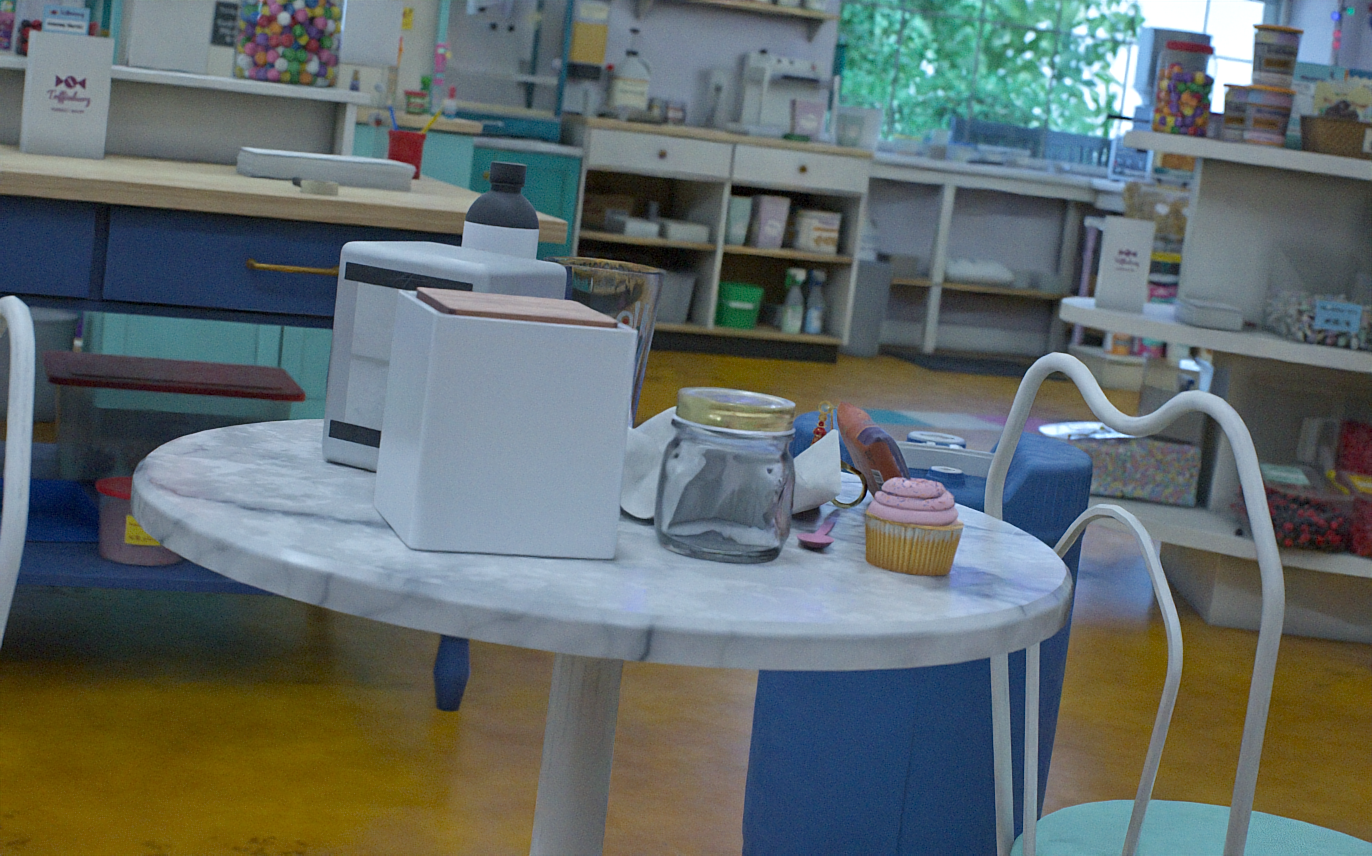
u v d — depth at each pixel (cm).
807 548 141.7
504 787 323.4
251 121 393.2
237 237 330.4
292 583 123.2
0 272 320.1
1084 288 972.5
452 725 351.0
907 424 761.9
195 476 141.1
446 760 332.8
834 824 250.0
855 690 247.4
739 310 902.5
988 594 134.1
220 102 390.8
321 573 122.1
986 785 248.8
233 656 374.8
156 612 396.9
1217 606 492.3
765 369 870.9
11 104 379.3
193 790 305.0
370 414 148.9
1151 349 957.9
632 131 927.5
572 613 118.6
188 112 389.3
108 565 342.8
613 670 149.1
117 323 550.2
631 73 907.1
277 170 363.5
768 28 941.4
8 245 319.8
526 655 399.1
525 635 118.7
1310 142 490.2
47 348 566.0
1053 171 1018.0
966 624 127.1
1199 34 983.2
